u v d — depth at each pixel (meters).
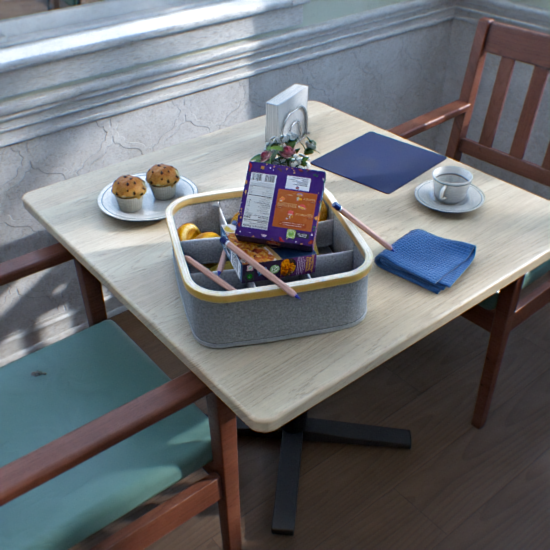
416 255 1.309
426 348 2.226
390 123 2.877
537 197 1.525
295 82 2.437
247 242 1.154
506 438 1.918
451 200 1.469
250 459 1.869
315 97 2.533
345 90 2.616
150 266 1.325
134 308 1.227
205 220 1.349
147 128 2.136
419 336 1.172
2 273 1.424
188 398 1.140
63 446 1.048
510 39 1.985
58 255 1.483
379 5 2.530
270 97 2.395
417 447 1.896
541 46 1.922
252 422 1.010
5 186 1.928
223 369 1.090
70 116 1.951
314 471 1.834
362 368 1.099
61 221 1.465
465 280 1.276
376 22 2.549
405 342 1.150
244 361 1.104
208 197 1.320
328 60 2.490
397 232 1.414
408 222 1.445
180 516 1.310
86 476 1.265
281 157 1.525
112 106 2.021
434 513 1.725
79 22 1.990
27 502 1.220
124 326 2.334
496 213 1.471
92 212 1.494
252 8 2.145
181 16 2.070
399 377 2.119
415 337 1.165
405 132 1.973
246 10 2.132
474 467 1.839
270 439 1.925
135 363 1.510
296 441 1.856
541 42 1.919
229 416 1.247
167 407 1.118
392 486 1.792
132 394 1.433
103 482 1.253
